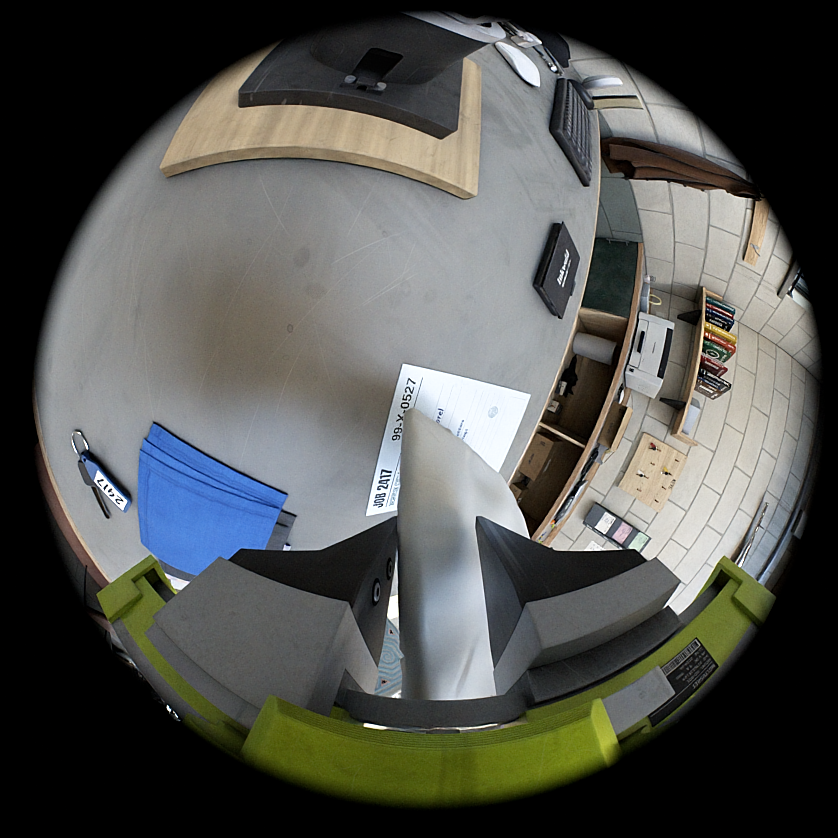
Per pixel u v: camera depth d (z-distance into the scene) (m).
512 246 0.180
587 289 1.099
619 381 0.988
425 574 0.063
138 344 0.051
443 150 0.089
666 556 0.799
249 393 0.110
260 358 0.107
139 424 0.062
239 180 0.050
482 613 0.064
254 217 0.070
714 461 0.672
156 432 0.071
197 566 0.092
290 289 0.103
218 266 0.071
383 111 0.052
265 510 0.133
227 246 0.069
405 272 0.138
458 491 0.105
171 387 0.075
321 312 0.119
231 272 0.077
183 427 0.086
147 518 0.064
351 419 0.160
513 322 0.222
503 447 0.310
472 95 0.060
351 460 0.173
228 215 0.059
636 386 1.097
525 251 0.192
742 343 0.458
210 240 0.060
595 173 0.214
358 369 0.149
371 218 0.108
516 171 0.140
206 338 0.082
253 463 0.125
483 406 0.243
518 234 0.178
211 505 0.103
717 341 0.581
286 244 0.089
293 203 0.078
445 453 0.121
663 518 0.917
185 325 0.071
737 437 0.522
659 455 1.032
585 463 1.114
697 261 0.489
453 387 0.206
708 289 0.565
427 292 0.154
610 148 0.268
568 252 0.214
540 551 0.052
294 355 0.120
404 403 0.181
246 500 0.123
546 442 1.387
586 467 1.113
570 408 1.631
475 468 0.137
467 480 0.117
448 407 0.212
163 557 0.069
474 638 0.054
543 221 0.189
